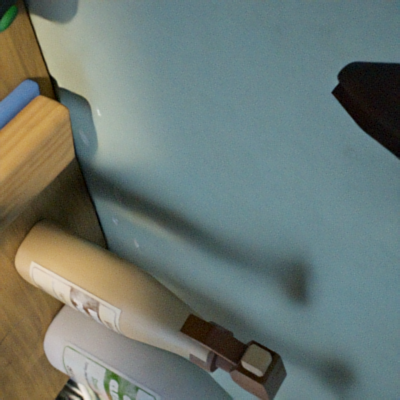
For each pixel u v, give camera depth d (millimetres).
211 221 767
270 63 557
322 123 575
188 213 780
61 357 896
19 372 891
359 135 564
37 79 708
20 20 661
